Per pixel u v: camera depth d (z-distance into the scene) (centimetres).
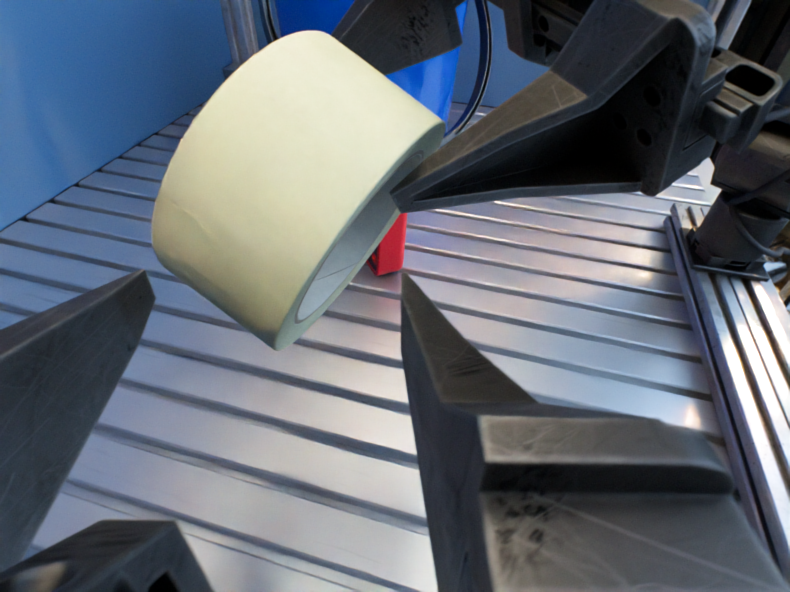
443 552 8.1
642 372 39.4
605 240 54.0
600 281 48.3
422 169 13.5
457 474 6.5
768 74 11.4
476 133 13.0
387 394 37.1
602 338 42.6
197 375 38.0
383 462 32.8
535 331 42.6
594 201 59.9
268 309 13.3
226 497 30.8
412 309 10.4
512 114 12.6
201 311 43.4
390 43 19.3
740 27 189.4
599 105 11.9
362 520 29.9
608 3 11.0
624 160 14.7
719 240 43.6
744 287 44.1
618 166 15.1
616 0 10.9
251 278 12.9
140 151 66.8
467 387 7.7
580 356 40.5
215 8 79.0
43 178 55.5
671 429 5.1
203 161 12.1
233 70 83.4
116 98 63.2
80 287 45.8
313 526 29.6
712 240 44.2
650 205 59.4
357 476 32.0
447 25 20.4
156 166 63.7
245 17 81.3
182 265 14.1
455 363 8.4
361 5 17.9
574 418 5.2
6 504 8.9
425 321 9.9
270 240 12.3
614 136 14.4
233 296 13.7
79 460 32.4
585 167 15.1
